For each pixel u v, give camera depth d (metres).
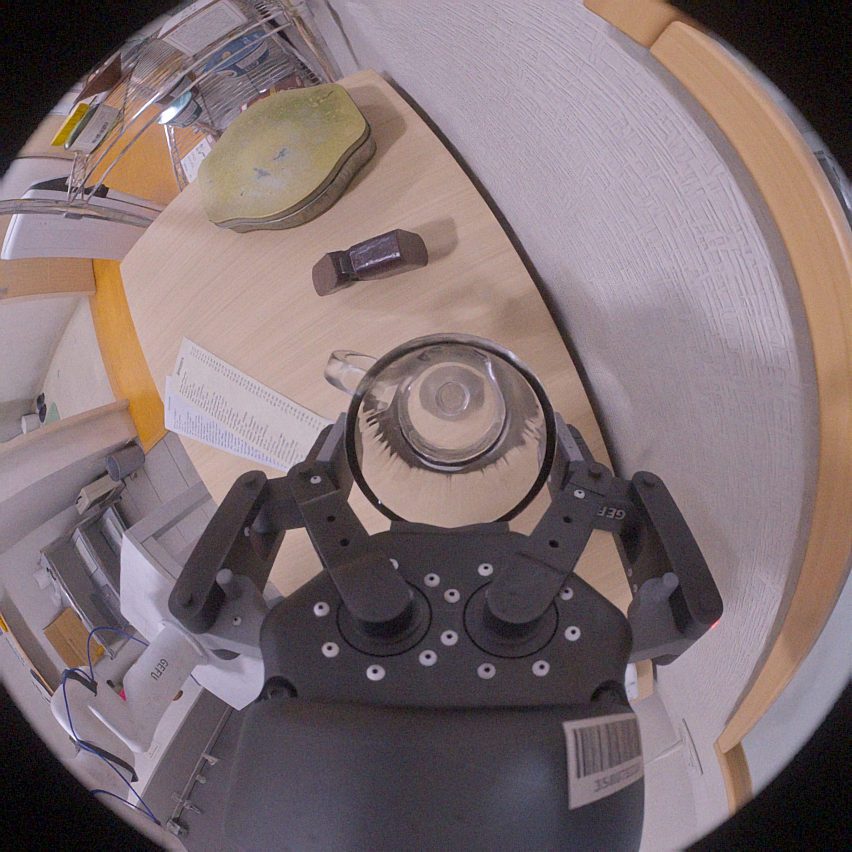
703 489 0.138
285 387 0.272
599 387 0.251
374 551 0.073
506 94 0.104
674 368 0.128
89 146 0.096
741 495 0.101
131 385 1.318
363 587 0.062
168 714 0.743
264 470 0.293
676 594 0.061
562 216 0.154
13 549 0.651
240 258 0.246
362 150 0.197
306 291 0.251
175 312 0.262
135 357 1.278
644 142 0.061
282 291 0.252
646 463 0.214
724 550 0.125
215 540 0.080
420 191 0.224
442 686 0.051
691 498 0.156
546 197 0.155
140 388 1.317
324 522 0.081
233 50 0.224
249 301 0.256
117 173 0.979
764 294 0.053
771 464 0.075
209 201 0.195
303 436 0.280
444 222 0.230
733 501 0.109
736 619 0.112
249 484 0.100
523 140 0.129
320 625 0.062
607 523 0.101
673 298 0.103
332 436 0.126
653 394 0.162
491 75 0.097
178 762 0.495
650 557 0.078
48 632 0.566
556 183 0.134
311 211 0.219
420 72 0.150
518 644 0.057
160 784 0.312
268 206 0.196
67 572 1.074
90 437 1.058
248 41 0.218
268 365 0.269
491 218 0.226
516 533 0.084
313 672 0.053
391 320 0.253
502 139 0.148
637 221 0.097
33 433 0.671
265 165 0.187
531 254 0.239
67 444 0.900
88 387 1.355
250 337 0.264
